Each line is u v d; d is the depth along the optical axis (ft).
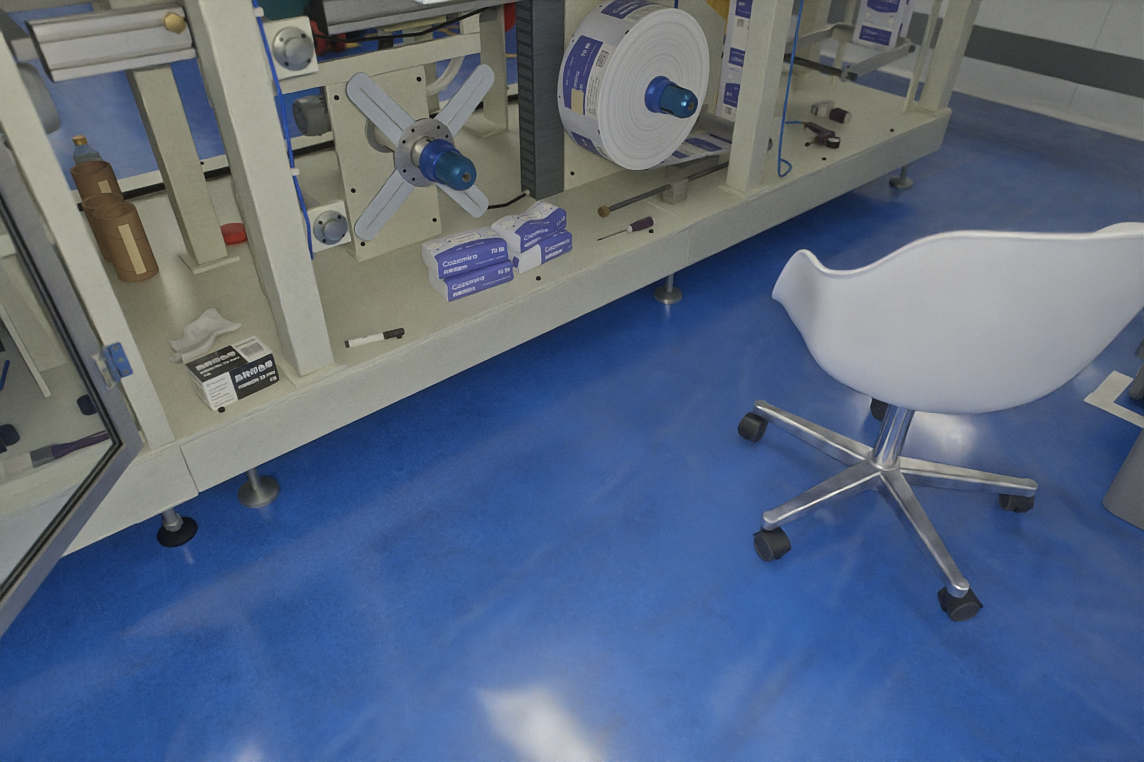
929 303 3.851
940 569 5.008
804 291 4.504
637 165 7.369
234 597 5.139
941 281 3.734
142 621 4.994
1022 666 4.823
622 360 7.222
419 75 6.278
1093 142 11.504
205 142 11.147
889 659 4.842
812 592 5.221
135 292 6.336
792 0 6.905
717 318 7.790
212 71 4.224
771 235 9.180
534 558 5.412
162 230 7.165
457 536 5.557
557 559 5.407
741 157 7.728
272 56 4.378
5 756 4.332
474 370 7.076
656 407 6.699
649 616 5.056
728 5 10.390
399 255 6.870
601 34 6.654
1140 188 10.271
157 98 5.799
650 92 6.928
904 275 3.824
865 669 4.786
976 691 4.688
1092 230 9.343
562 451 6.256
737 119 7.584
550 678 4.708
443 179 5.634
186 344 5.750
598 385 6.927
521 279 6.578
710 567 5.370
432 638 4.912
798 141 9.056
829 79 10.834
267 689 4.638
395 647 4.860
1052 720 4.558
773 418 6.152
